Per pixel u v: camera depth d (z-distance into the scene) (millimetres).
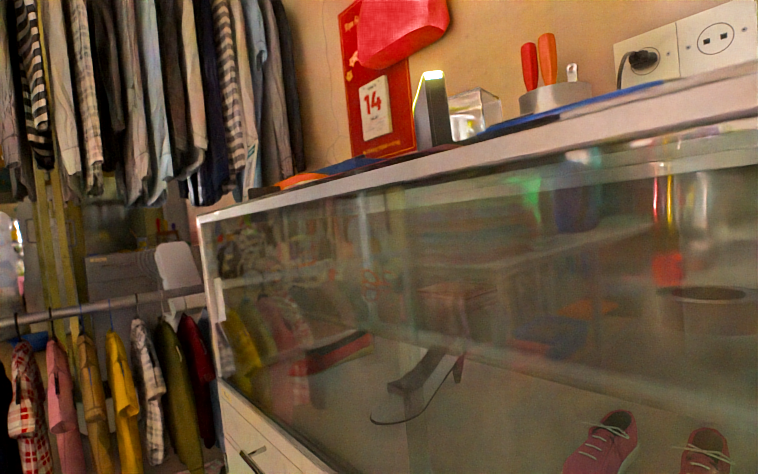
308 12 1373
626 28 632
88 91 938
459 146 410
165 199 1190
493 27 821
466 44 878
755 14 488
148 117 1122
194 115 1099
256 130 1228
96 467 1080
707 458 411
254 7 1224
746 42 497
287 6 1484
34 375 1063
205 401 1217
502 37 807
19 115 952
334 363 934
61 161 1026
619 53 613
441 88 405
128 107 1005
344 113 1267
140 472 1103
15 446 1056
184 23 1091
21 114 964
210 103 1138
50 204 2134
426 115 424
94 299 2225
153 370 1069
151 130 1118
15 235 11863
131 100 1003
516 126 282
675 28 553
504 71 813
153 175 1136
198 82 1112
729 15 506
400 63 1044
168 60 1059
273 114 1279
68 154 913
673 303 392
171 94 1062
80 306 1101
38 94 876
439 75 404
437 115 408
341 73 1258
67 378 1016
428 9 837
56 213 2158
